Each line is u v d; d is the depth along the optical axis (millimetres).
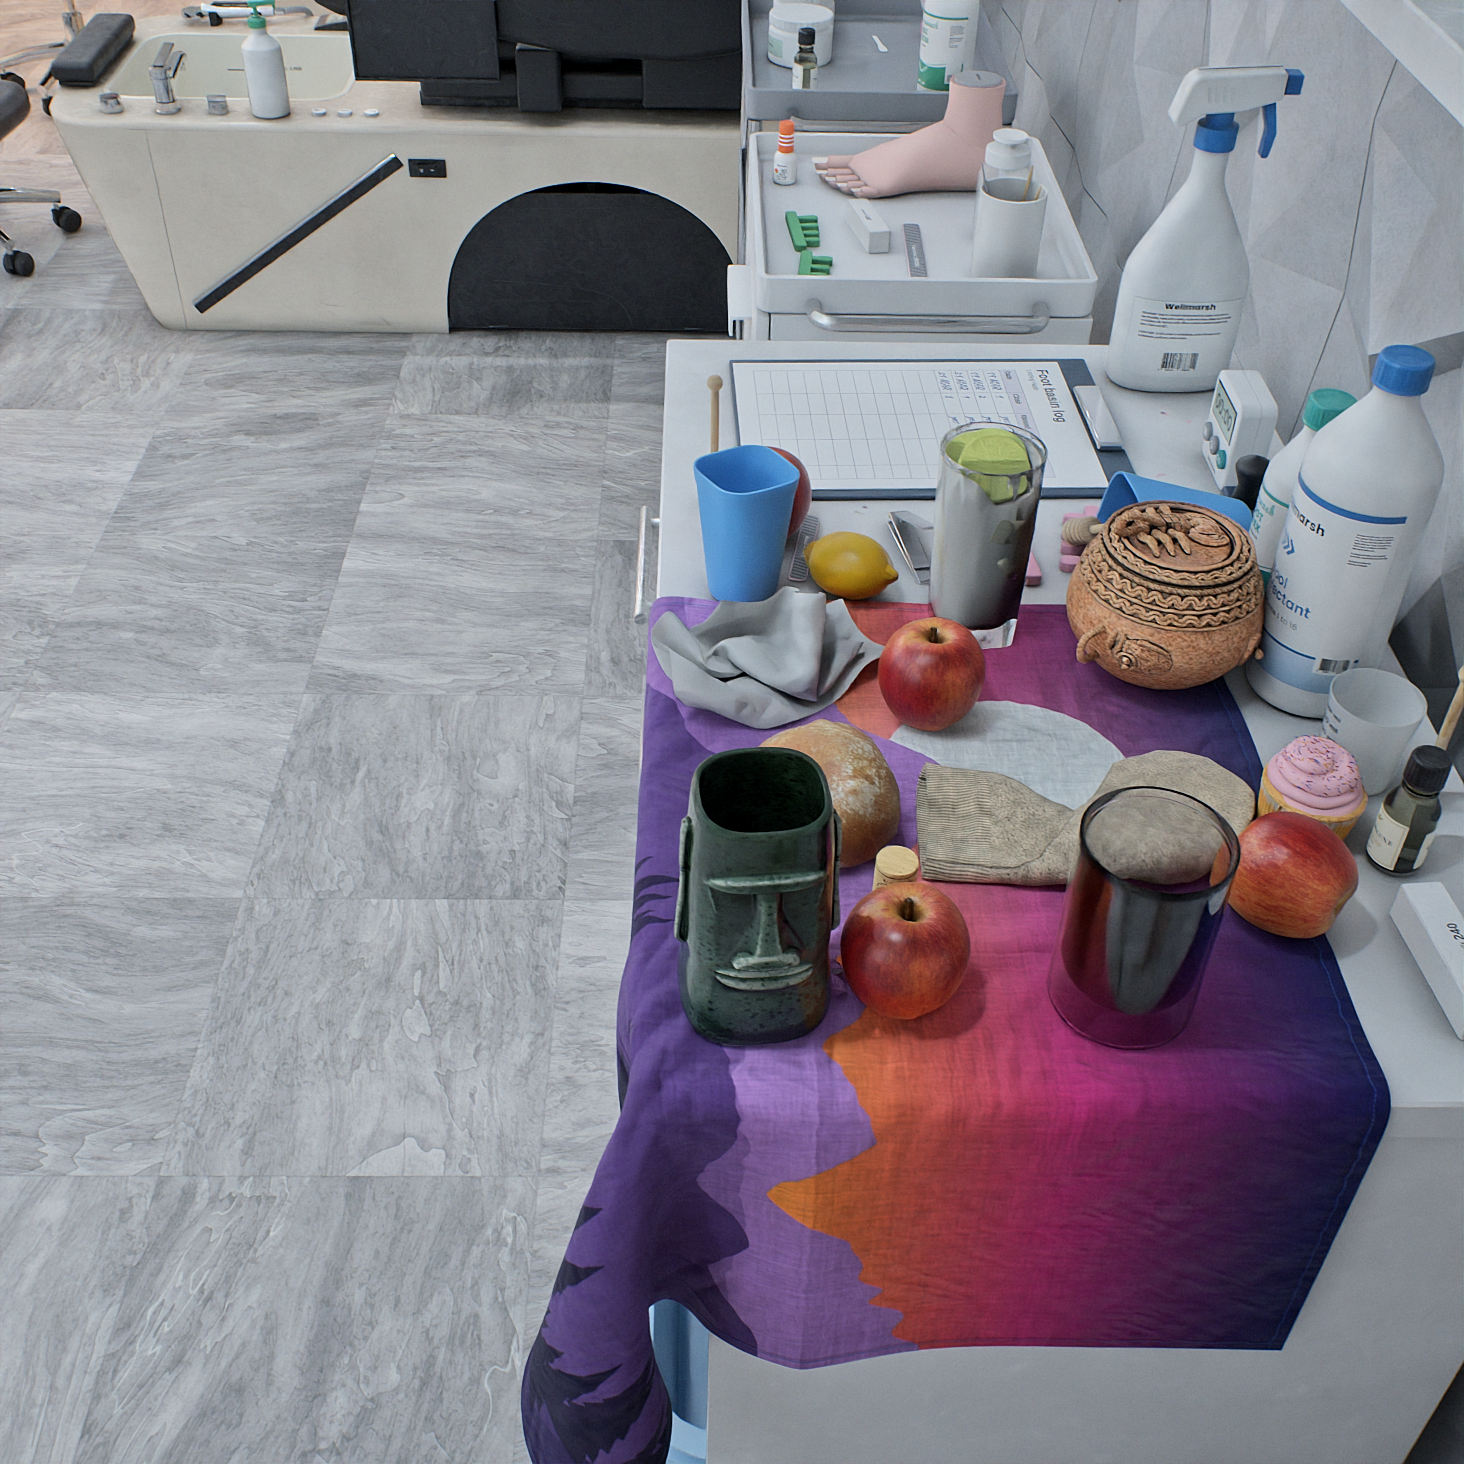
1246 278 1369
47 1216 1743
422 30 2870
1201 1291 950
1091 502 1287
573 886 2133
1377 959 922
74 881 2122
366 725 2374
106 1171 1787
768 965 812
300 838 2192
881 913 850
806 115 2163
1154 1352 1023
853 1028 875
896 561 1218
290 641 2524
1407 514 980
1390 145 1278
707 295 3283
